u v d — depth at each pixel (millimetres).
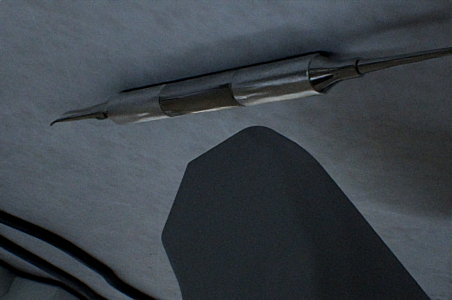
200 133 259
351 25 175
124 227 404
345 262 75
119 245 444
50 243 470
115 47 222
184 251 95
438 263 298
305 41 187
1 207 454
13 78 268
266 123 235
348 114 213
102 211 389
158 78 231
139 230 399
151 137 276
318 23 178
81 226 432
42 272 615
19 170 370
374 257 85
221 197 103
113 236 429
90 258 496
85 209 396
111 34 216
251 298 76
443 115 197
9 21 229
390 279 86
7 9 222
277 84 192
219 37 198
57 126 298
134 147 291
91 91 256
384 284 82
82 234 449
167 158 290
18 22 228
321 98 210
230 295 79
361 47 181
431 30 167
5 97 287
